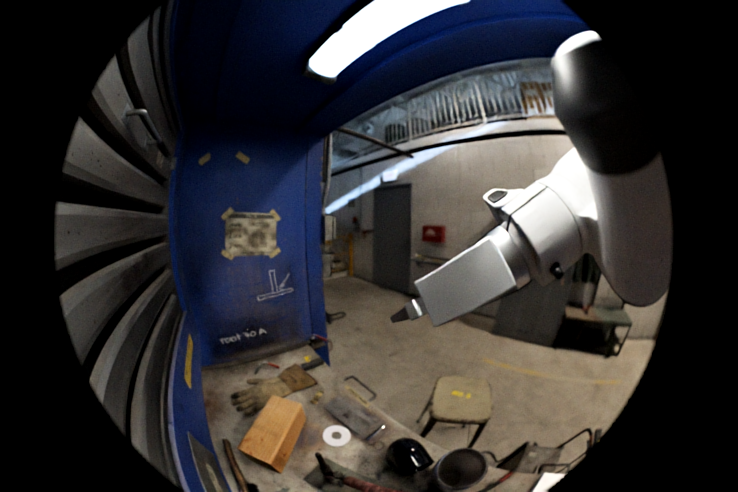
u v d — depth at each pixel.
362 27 0.166
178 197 0.385
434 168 2.995
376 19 0.147
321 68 0.265
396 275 3.814
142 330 0.121
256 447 0.180
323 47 0.222
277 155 0.620
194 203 0.443
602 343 0.654
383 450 0.265
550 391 0.716
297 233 0.709
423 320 2.571
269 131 0.582
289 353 0.666
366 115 7.206
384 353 1.870
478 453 0.154
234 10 0.085
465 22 0.141
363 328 2.417
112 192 0.079
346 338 2.170
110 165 0.059
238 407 0.324
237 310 0.559
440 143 1.004
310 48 0.247
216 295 0.508
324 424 0.349
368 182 4.248
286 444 0.229
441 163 2.883
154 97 0.110
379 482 0.161
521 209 0.120
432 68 0.304
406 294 3.620
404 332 2.288
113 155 0.060
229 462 0.130
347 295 3.598
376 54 0.278
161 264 0.265
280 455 0.191
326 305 3.120
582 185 0.077
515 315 1.732
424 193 3.201
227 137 0.483
